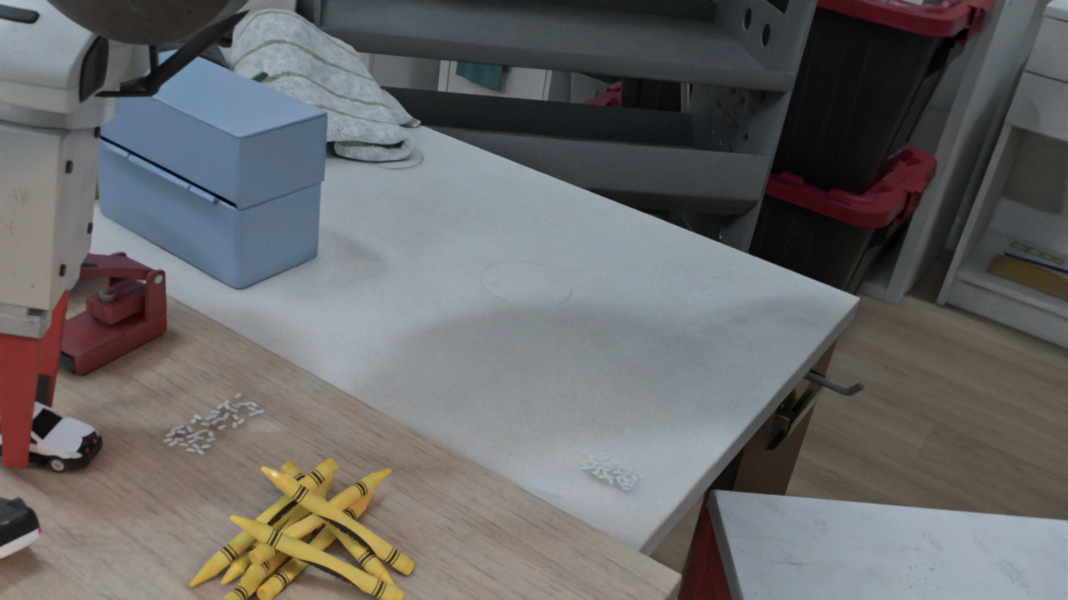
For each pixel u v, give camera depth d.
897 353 2.370
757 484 0.968
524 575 0.544
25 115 0.461
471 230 0.922
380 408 0.682
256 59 1.033
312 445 0.609
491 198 0.986
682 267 0.920
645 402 0.732
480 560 0.549
